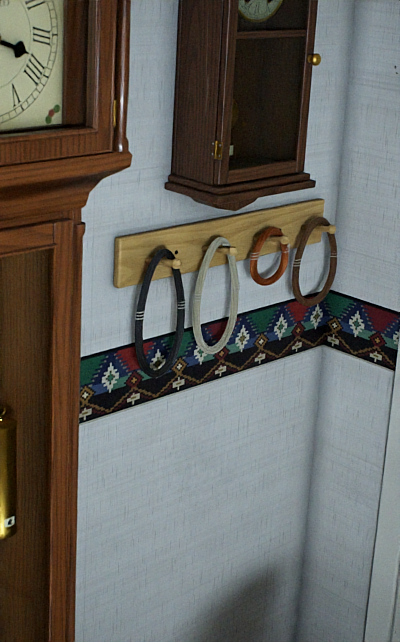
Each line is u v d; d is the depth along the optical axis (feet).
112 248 6.630
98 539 7.207
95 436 6.944
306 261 7.930
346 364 8.213
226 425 7.797
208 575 8.106
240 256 7.342
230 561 8.244
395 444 7.984
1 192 5.032
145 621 7.751
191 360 7.370
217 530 8.039
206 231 7.058
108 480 7.127
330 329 8.255
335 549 8.640
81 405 6.792
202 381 7.500
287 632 9.022
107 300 6.712
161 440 7.373
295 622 9.064
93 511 7.107
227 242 6.989
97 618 7.401
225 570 8.231
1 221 5.159
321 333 8.277
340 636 8.779
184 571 7.902
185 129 6.627
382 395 8.036
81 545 7.113
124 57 5.232
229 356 7.624
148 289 6.623
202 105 6.494
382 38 7.463
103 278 6.643
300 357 8.177
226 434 7.823
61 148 5.111
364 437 8.226
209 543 8.015
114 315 6.784
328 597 8.789
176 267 6.581
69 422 5.790
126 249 6.628
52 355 5.509
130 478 7.264
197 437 7.617
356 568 8.526
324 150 7.744
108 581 7.379
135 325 6.671
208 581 8.124
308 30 6.712
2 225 5.169
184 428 7.500
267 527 8.452
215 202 6.496
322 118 7.639
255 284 7.613
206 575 8.089
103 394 6.896
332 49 7.522
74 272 5.543
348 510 8.471
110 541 7.290
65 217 5.412
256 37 6.434
